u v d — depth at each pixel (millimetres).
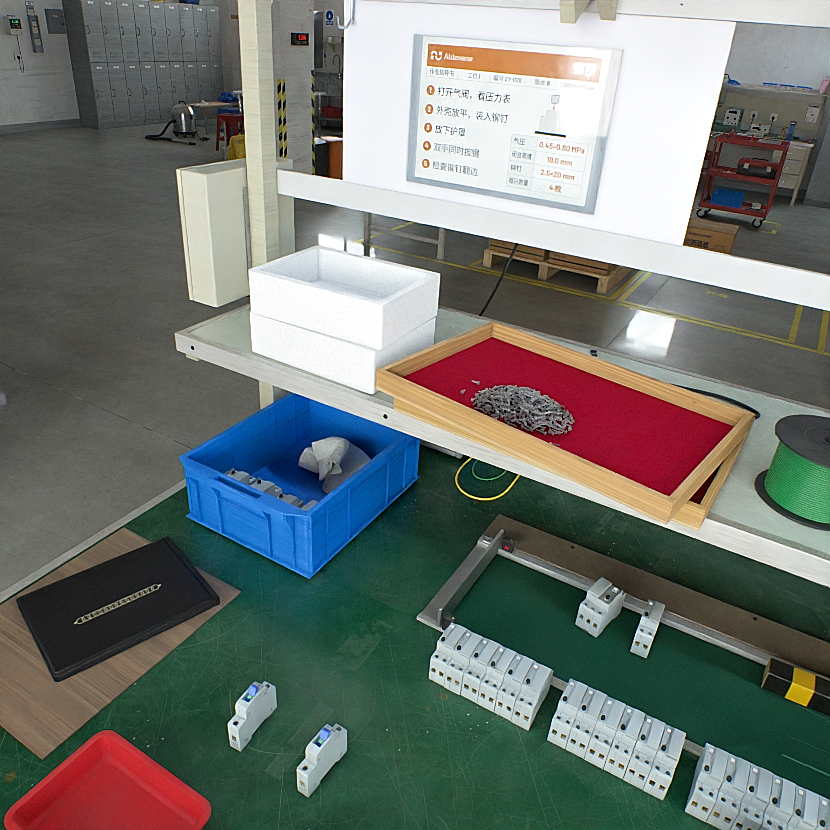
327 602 1142
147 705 948
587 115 962
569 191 1018
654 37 882
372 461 1261
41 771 853
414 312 1103
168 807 822
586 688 941
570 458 828
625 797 874
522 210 1070
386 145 1146
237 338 1231
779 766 924
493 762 907
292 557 1177
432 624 1107
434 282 1136
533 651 1078
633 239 997
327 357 1092
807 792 821
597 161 982
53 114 10098
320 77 11541
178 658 1022
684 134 910
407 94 1090
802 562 802
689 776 904
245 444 1375
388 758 903
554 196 1033
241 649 1045
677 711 994
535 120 1002
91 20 9705
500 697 955
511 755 918
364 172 1189
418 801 854
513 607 1159
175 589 1114
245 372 1176
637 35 891
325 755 853
